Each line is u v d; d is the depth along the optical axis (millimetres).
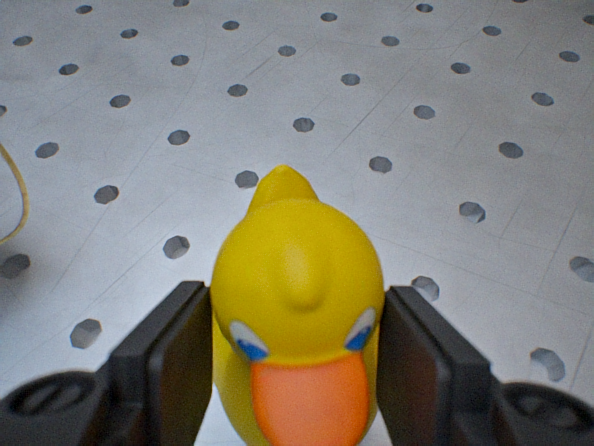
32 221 187
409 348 70
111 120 224
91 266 173
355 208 188
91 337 168
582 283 166
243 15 282
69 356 152
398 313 78
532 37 262
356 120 222
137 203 192
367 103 229
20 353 153
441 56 253
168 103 232
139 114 227
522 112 223
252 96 234
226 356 115
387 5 287
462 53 254
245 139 215
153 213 188
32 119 225
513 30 267
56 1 295
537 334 154
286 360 77
